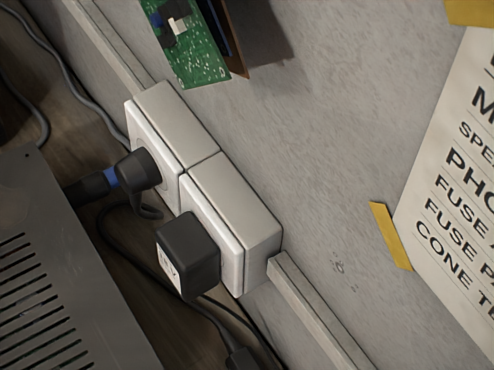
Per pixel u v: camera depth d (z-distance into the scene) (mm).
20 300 840
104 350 795
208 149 716
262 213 687
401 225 502
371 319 618
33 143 906
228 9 567
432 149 432
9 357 790
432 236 476
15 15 1095
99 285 827
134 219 959
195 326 897
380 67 439
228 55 486
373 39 431
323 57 486
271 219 684
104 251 939
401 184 480
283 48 525
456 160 418
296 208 638
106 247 941
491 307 458
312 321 678
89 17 824
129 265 931
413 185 466
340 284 637
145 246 942
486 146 391
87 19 823
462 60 375
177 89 745
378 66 440
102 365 788
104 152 1002
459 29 368
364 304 616
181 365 876
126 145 970
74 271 834
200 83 516
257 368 855
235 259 678
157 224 956
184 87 546
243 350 864
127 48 807
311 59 500
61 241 850
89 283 828
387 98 448
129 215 961
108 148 1005
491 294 452
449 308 501
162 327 896
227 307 825
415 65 410
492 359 486
